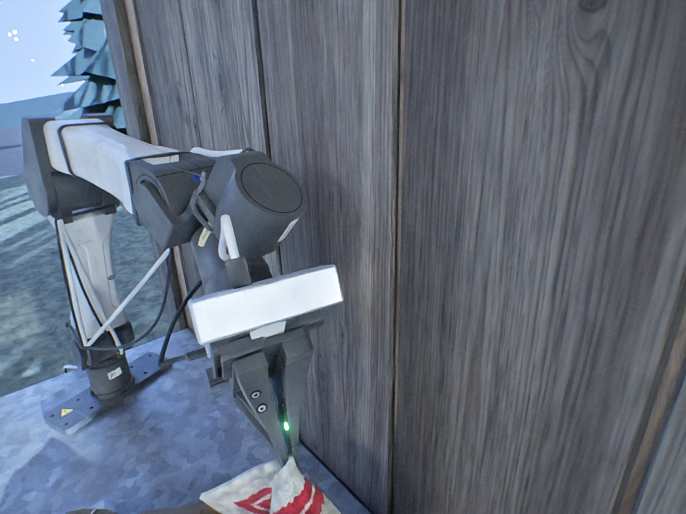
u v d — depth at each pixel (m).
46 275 3.463
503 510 0.310
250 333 0.259
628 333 0.209
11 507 0.480
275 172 0.299
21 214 5.674
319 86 0.343
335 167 0.356
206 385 0.691
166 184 0.319
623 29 0.177
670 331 0.194
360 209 0.345
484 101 0.235
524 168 0.228
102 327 0.540
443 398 0.328
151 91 0.680
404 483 0.404
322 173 0.372
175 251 0.806
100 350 0.602
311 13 0.327
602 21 0.182
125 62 0.681
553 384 0.249
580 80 0.195
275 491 0.299
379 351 0.378
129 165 0.337
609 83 0.186
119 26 0.662
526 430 0.274
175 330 0.912
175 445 0.568
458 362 0.305
